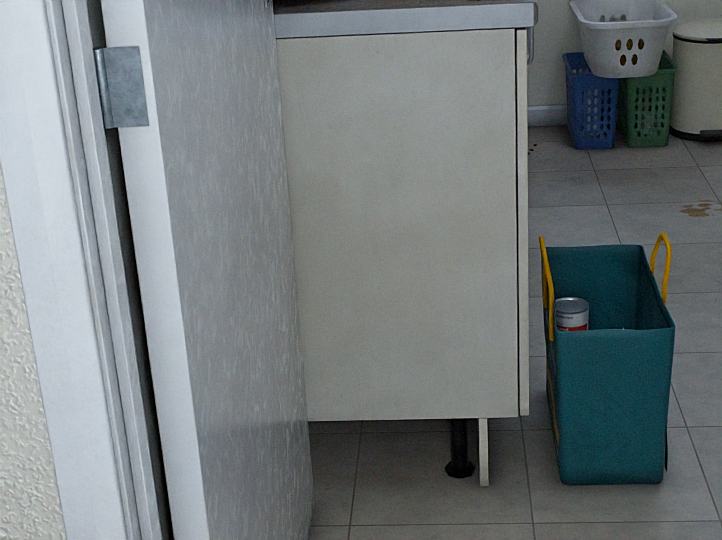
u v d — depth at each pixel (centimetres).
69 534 121.4
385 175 212.1
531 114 450.4
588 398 225.5
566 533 219.7
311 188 213.9
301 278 220.6
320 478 241.1
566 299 258.4
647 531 218.9
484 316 221.2
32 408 118.1
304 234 217.3
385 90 206.4
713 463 237.9
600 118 445.7
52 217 108.7
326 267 219.5
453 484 236.4
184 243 127.4
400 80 205.5
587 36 400.8
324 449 251.0
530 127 451.1
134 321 176.1
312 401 230.1
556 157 417.0
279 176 198.1
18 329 114.9
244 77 167.4
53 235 109.3
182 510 134.4
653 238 345.3
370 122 208.7
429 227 215.3
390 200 213.8
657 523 220.9
